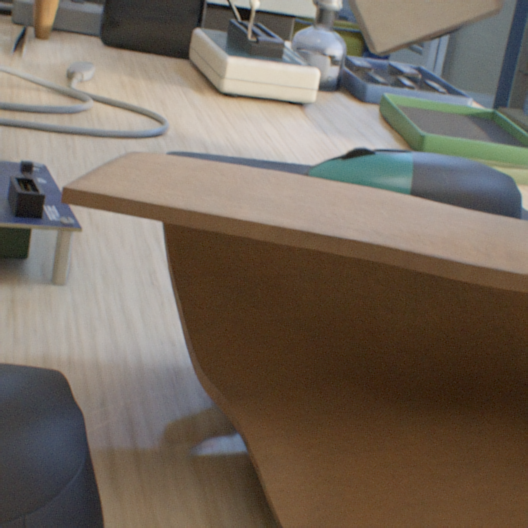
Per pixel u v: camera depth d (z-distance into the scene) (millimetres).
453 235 332
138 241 542
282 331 402
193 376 417
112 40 984
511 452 339
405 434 341
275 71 874
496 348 418
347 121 868
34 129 697
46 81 795
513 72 4719
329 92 963
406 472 327
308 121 846
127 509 330
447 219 353
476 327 422
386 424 346
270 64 873
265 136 780
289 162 726
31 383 302
